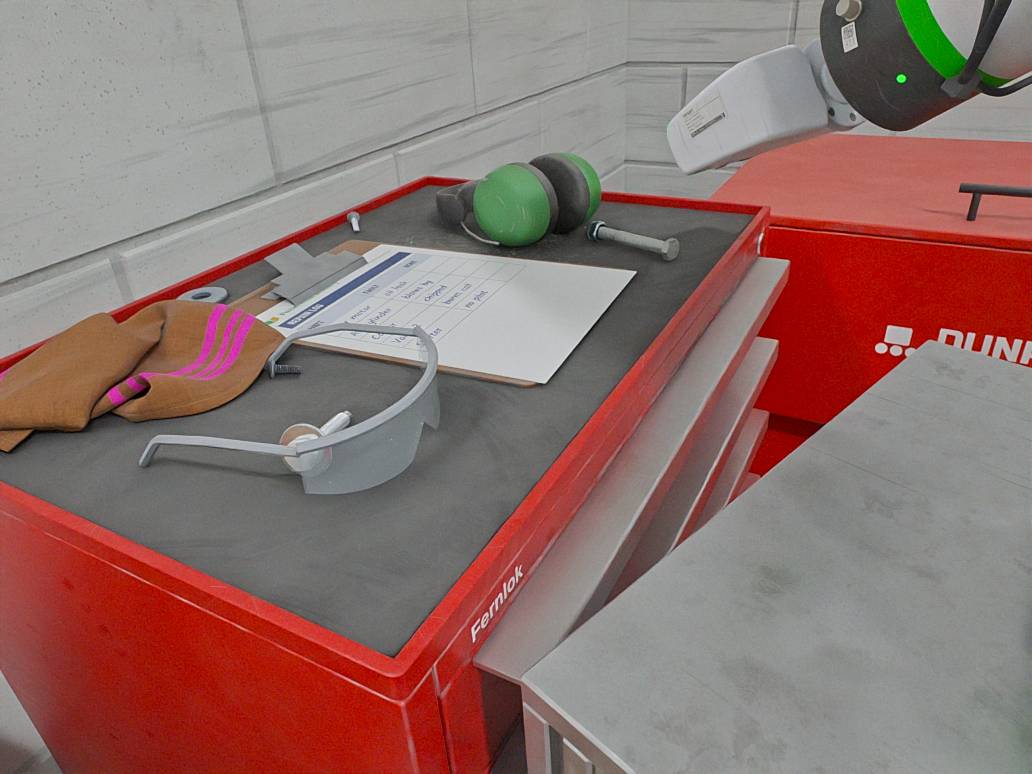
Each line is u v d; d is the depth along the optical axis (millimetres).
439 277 681
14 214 557
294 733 365
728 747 272
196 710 420
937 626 314
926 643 307
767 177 1093
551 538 406
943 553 351
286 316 622
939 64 385
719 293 654
